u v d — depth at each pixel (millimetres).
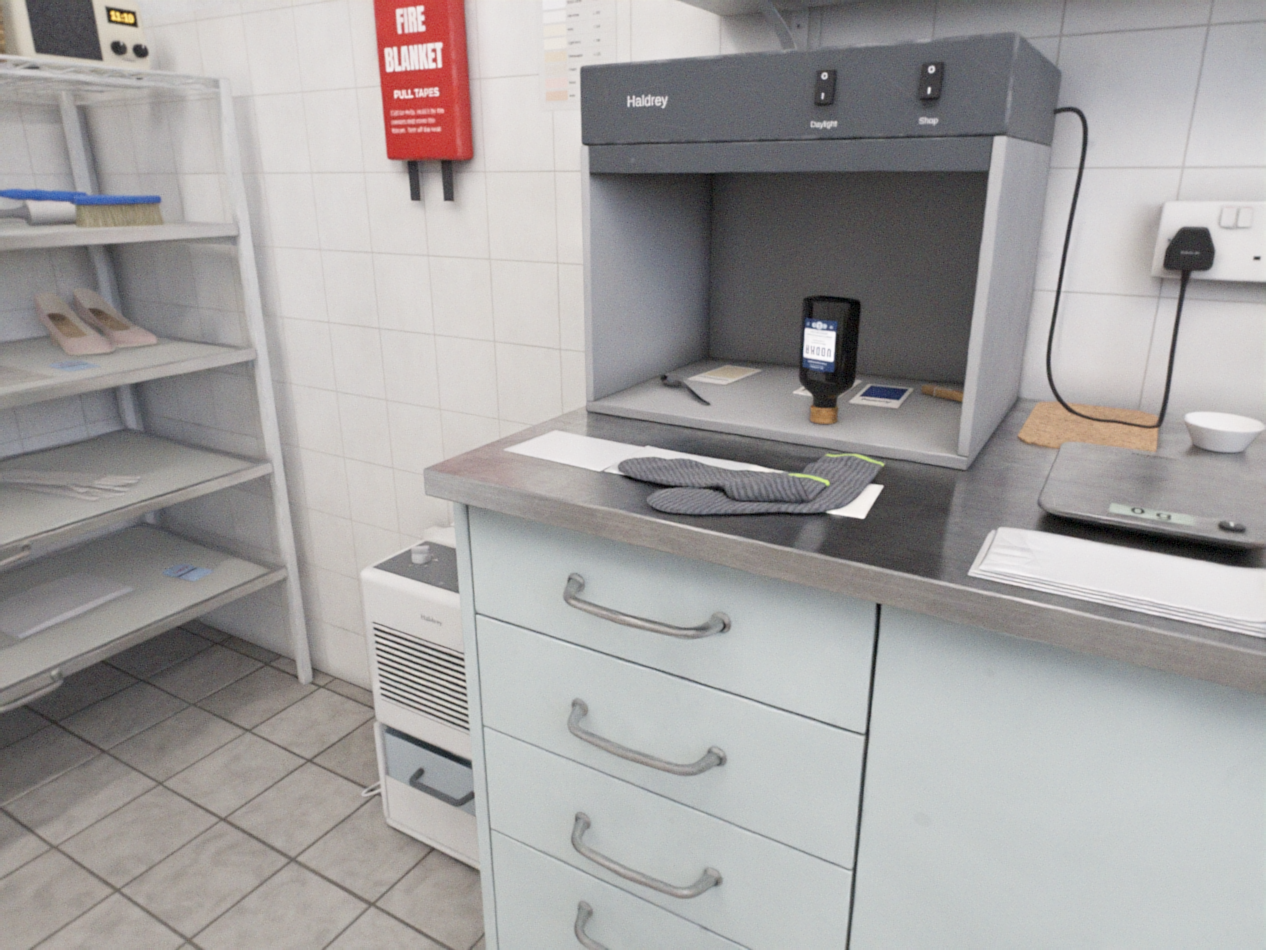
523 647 928
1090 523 718
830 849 793
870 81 811
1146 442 945
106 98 2003
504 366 1608
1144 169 1023
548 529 864
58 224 1805
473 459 903
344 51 1600
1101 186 1050
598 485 826
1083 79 1030
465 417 1694
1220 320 1025
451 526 1648
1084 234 1073
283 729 1958
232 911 1472
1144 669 611
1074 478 788
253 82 1743
